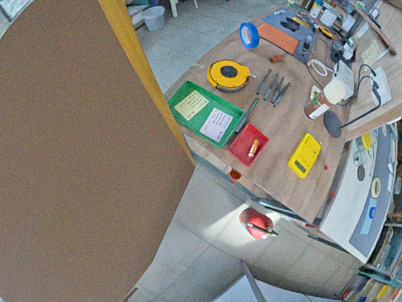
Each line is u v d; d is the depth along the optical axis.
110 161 0.158
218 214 1.143
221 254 1.082
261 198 0.951
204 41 1.439
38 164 0.059
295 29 0.566
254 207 1.149
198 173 1.197
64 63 0.053
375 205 0.403
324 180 0.441
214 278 1.037
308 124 0.476
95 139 0.120
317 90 0.499
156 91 0.191
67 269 0.090
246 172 0.450
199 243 1.102
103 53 0.081
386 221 1.000
